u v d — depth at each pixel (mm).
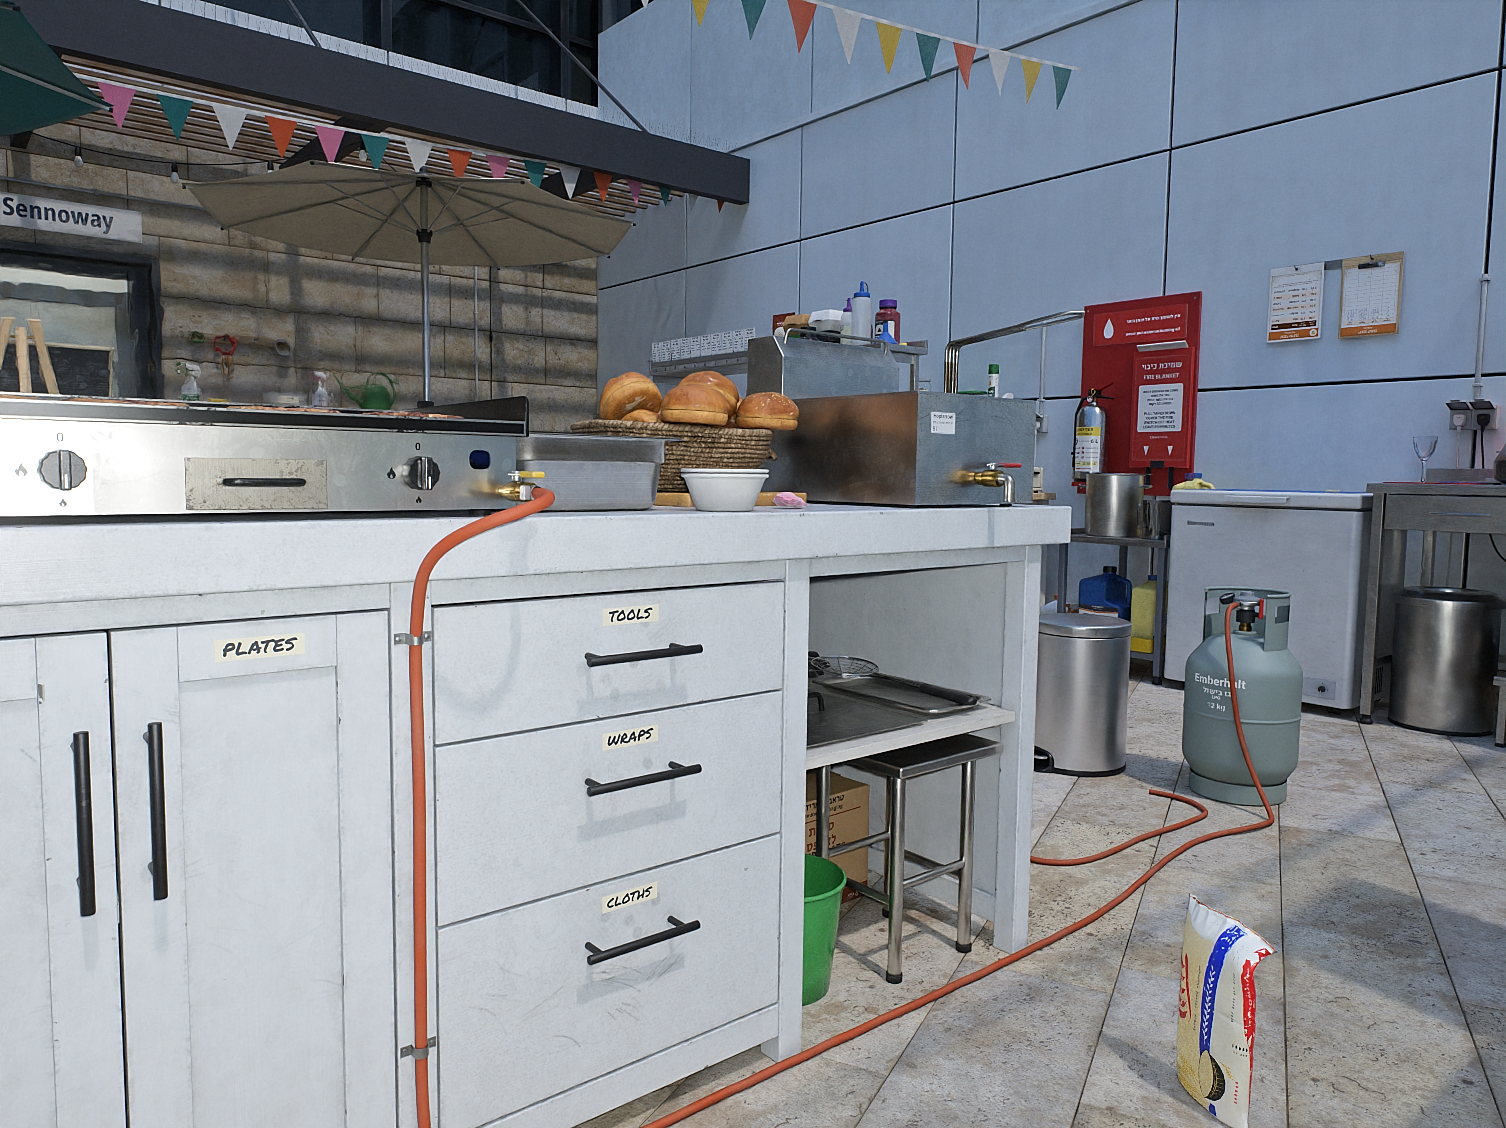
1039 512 1835
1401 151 4160
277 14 7415
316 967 1115
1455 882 2296
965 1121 1426
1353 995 1788
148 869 998
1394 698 3769
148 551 958
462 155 6035
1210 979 1436
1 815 927
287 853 1087
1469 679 3584
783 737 1515
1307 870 2356
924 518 1641
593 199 8893
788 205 7019
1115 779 3043
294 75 5384
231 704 1042
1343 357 4360
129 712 979
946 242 5979
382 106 5679
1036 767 3115
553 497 1105
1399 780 3069
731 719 1449
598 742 1313
